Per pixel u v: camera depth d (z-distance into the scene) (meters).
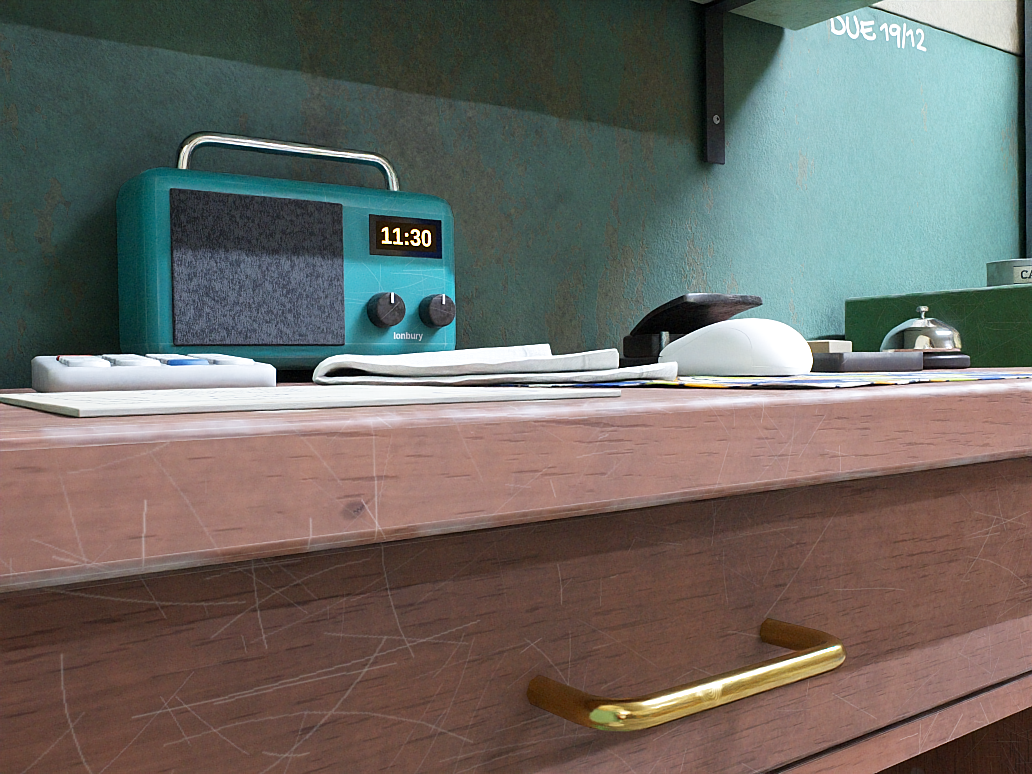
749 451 0.296
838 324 1.315
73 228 0.757
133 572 0.193
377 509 0.223
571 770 0.293
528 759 0.283
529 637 0.283
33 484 0.181
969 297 1.136
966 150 1.498
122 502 0.190
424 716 0.263
